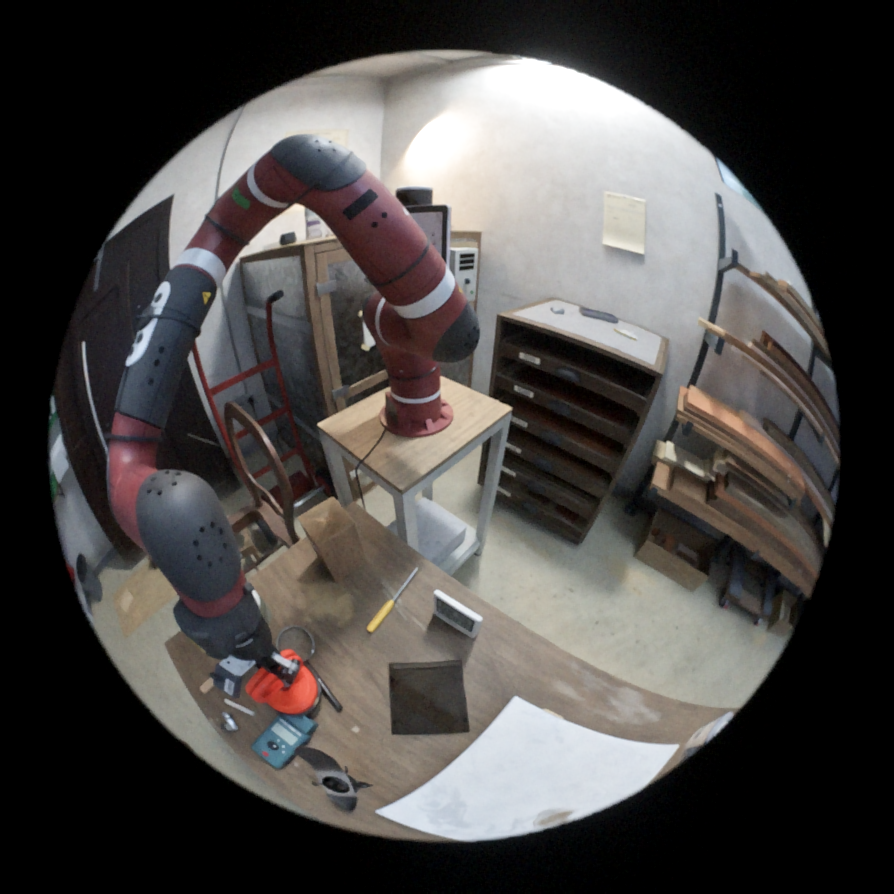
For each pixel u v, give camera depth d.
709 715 0.207
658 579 1.277
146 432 0.225
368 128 1.251
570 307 1.311
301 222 1.451
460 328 0.487
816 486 0.521
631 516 1.616
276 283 1.085
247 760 0.198
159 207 0.552
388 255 0.333
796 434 0.724
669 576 1.264
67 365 0.388
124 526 0.166
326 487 1.612
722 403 1.024
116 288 0.598
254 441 1.935
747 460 0.785
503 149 1.083
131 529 0.161
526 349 1.125
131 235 0.484
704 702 0.594
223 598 0.205
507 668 0.445
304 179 0.210
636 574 1.319
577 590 1.287
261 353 1.585
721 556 1.305
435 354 0.537
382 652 0.465
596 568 1.371
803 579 0.448
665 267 0.986
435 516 1.323
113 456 0.181
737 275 0.709
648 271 1.057
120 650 0.493
